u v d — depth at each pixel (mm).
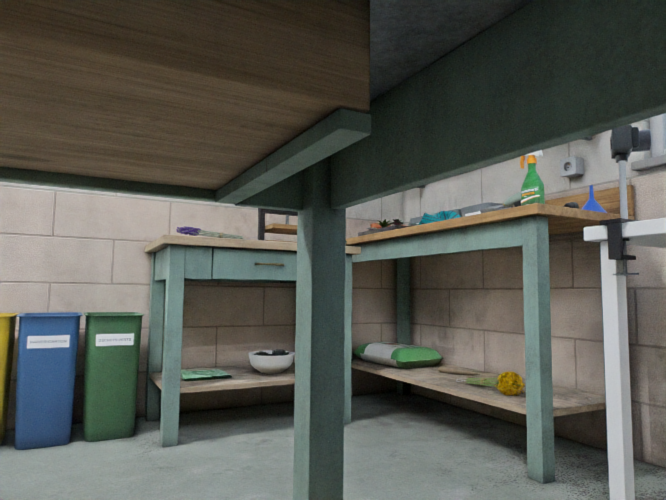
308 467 731
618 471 1360
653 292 1788
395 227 2383
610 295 1406
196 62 339
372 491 1495
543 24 434
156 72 339
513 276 2355
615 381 1380
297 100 385
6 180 610
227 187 670
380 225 2564
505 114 468
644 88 354
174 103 394
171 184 692
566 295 2100
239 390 2582
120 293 2348
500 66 476
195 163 577
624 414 1365
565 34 414
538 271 1631
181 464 1710
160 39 329
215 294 2560
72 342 1935
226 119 429
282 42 371
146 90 369
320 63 385
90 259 2298
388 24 491
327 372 754
